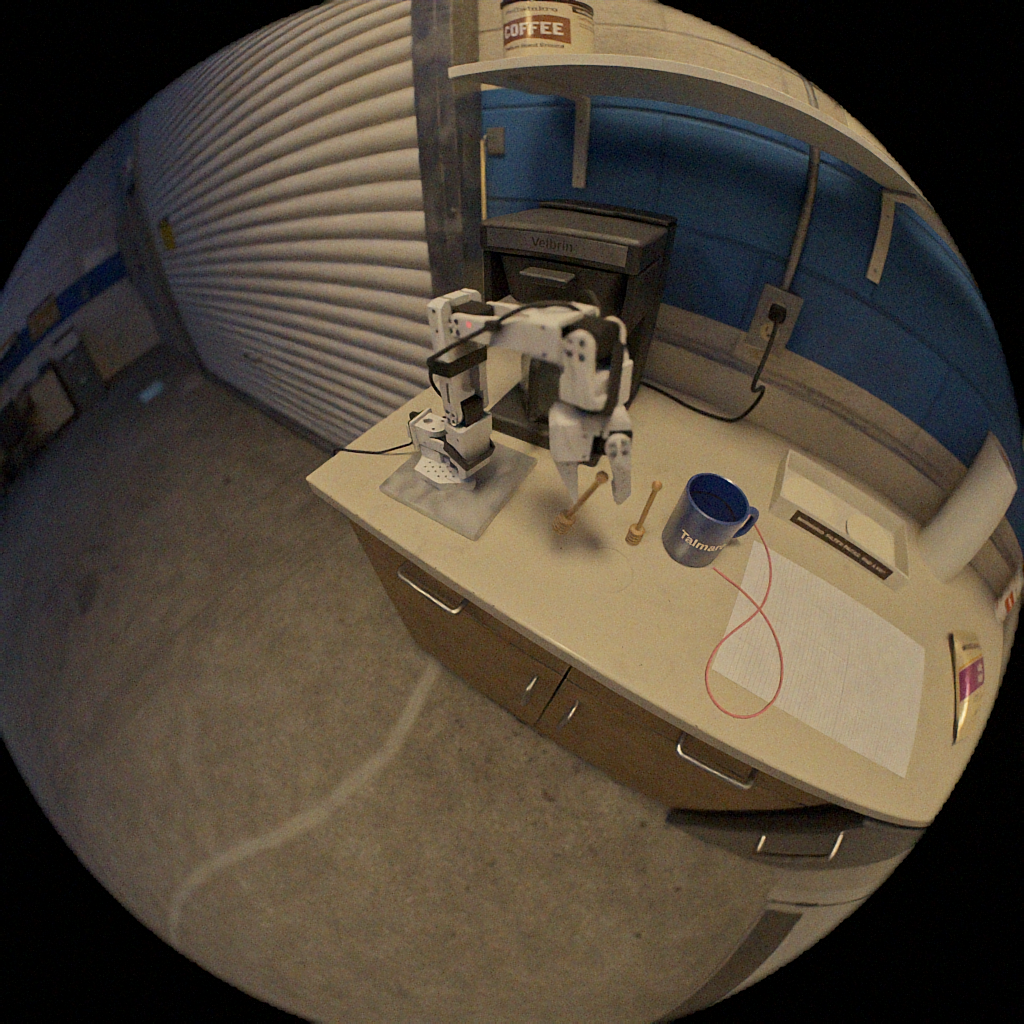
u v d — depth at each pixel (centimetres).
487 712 114.8
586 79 28.7
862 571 42.0
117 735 96.3
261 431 215.2
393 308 97.7
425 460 53.6
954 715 22.8
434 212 66.4
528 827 91.5
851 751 27.0
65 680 105.1
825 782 25.7
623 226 36.5
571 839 88.4
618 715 52.5
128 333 322.0
